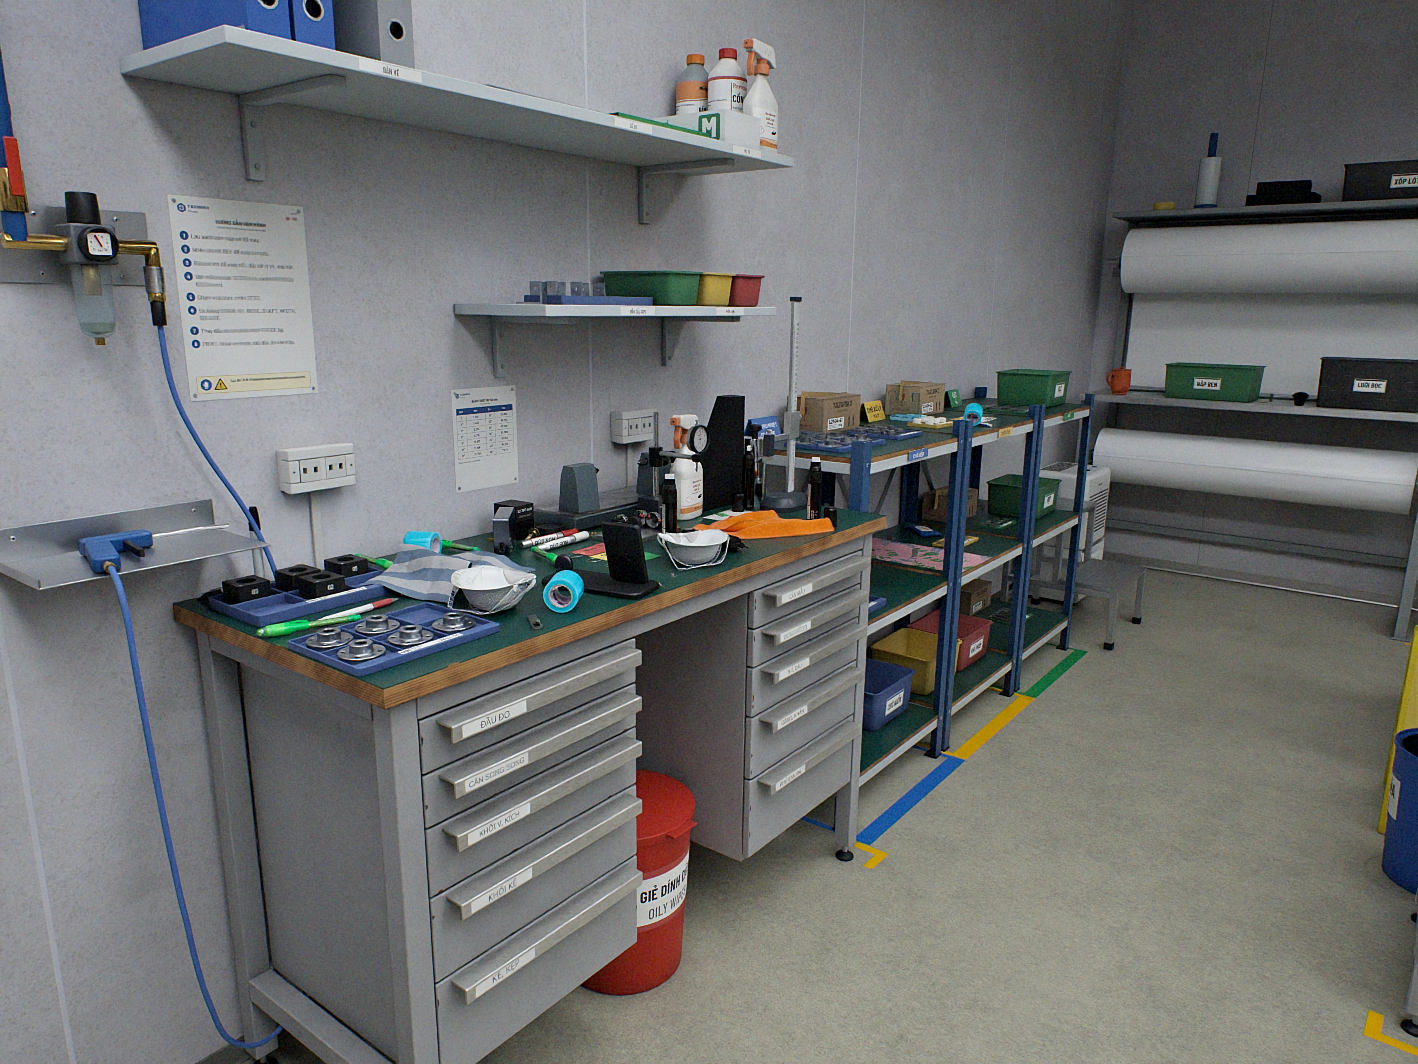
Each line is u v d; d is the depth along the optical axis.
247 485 1.557
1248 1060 1.733
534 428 2.029
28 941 1.401
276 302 1.548
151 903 1.536
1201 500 4.839
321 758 1.412
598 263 2.103
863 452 2.234
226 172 1.458
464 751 1.310
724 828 1.983
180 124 1.397
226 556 1.547
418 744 1.244
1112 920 2.126
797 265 2.720
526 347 1.978
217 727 1.510
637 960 1.858
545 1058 1.718
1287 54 4.301
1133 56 4.670
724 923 2.100
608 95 2.052
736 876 2.273
